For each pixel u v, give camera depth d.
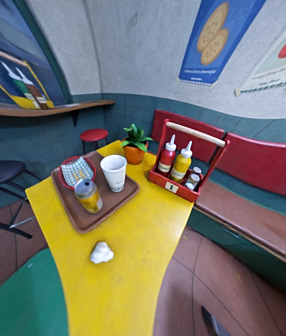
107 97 1.251
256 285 0.688
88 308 0.172
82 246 0.240
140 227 0.303
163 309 0.559
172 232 0.295
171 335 0.524
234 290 0.650
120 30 0.754
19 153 0.852
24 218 0.870
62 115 1.014
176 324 0.540
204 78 0.600
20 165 0.561
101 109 1.418
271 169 0.602
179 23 0.566
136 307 0.174
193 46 0.564
